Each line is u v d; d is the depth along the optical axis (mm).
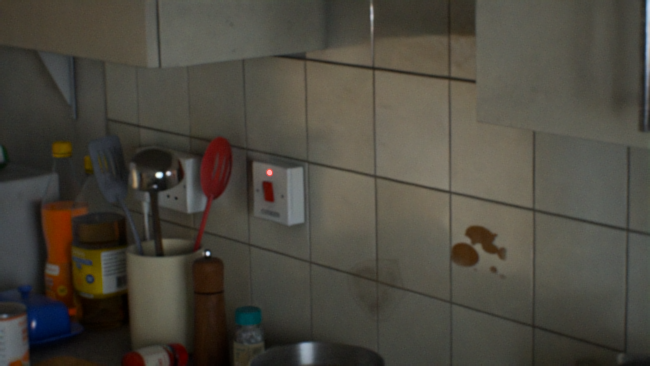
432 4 2105
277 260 2452
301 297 2418
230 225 2537
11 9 2371
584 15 1511
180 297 2440
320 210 2352
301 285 2414
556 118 1558
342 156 2294
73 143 2893
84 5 2209
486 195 2077
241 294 2539
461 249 2127
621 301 1924
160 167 2373
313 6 2263
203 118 2552
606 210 1921
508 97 1604
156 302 2436
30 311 2515
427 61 2128
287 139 2389
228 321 2578
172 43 2124
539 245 2017
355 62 2243
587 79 1520
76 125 2875
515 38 1585
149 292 2436
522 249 2041
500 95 1612
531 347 2053
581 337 1983
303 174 2371
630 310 1914
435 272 2176
